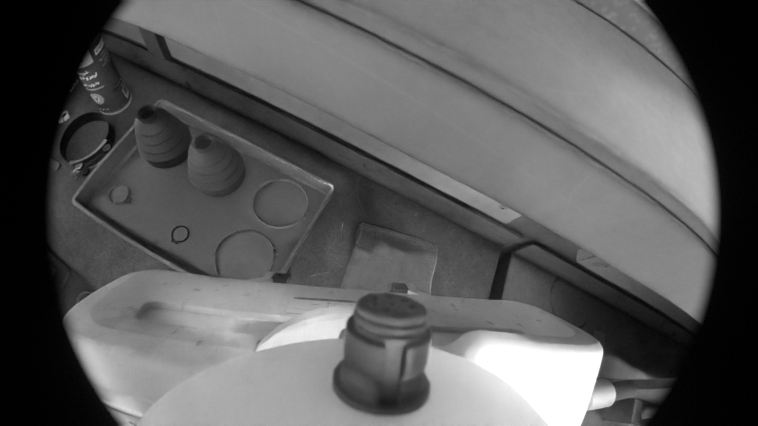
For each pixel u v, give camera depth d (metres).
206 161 0.396
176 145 0.431
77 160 0.394
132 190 0.425
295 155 0.521
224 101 0.509
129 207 0.415
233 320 0.099
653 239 0.056
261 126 0.526
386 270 0.475
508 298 0.517
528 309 0.139
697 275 0.058
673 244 0.055
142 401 0.065
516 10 0.054
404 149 0.066
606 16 0.065
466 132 0.055
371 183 0.536
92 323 0.072
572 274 0.530
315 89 0.061
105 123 0.454
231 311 0.102
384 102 0.057
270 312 0.105
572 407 0.085
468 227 0.541
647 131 0.050
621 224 0.057
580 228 0.064
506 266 0.550
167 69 0.489
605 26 0.065
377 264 0.475
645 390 0.340
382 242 0.470
